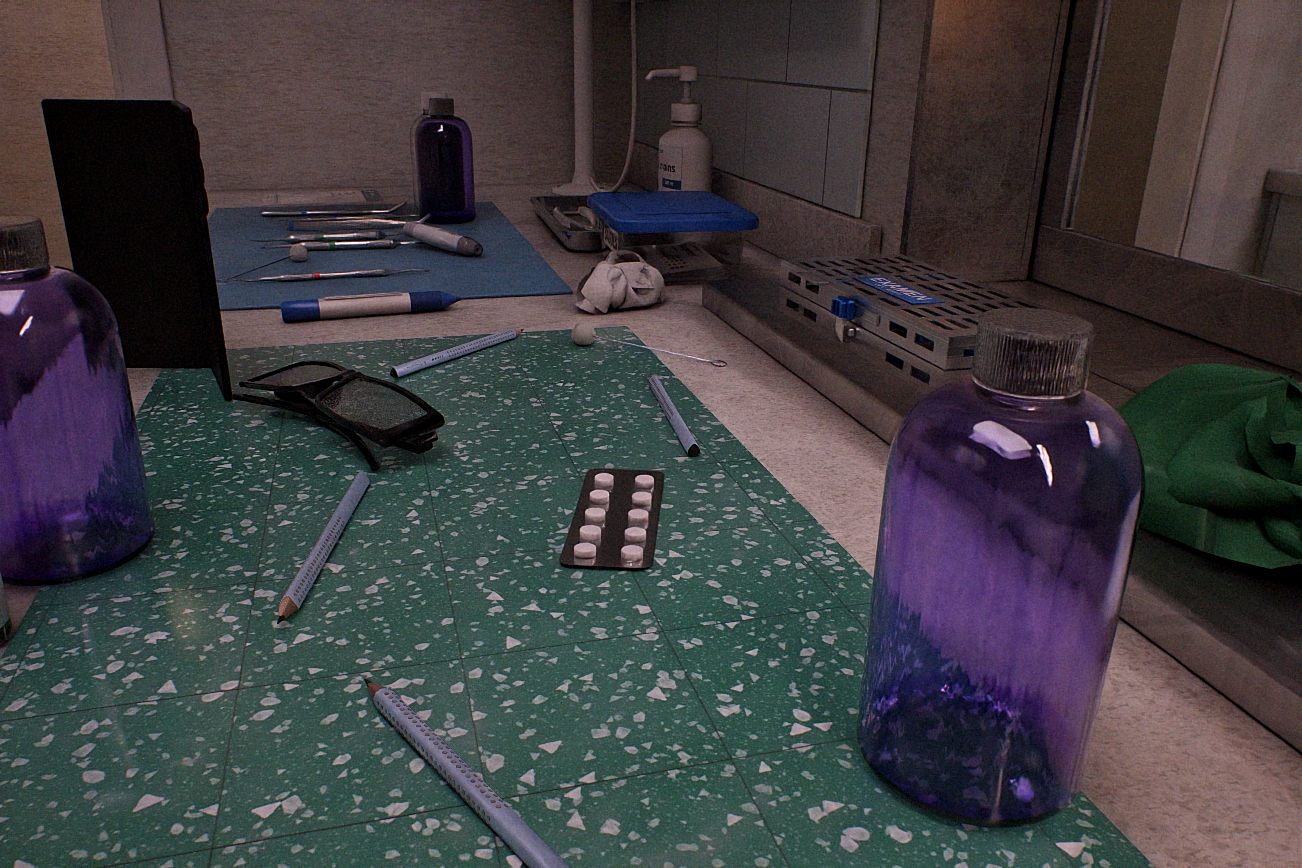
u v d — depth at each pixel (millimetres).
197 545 411
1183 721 314
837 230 860
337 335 708
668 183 1108
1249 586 353
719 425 548
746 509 450
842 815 272
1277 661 310
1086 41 729
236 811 270
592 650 344
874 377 570
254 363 640
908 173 764
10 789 277
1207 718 316
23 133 2325
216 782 280
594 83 1455
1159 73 3033
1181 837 268
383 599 373
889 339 573
